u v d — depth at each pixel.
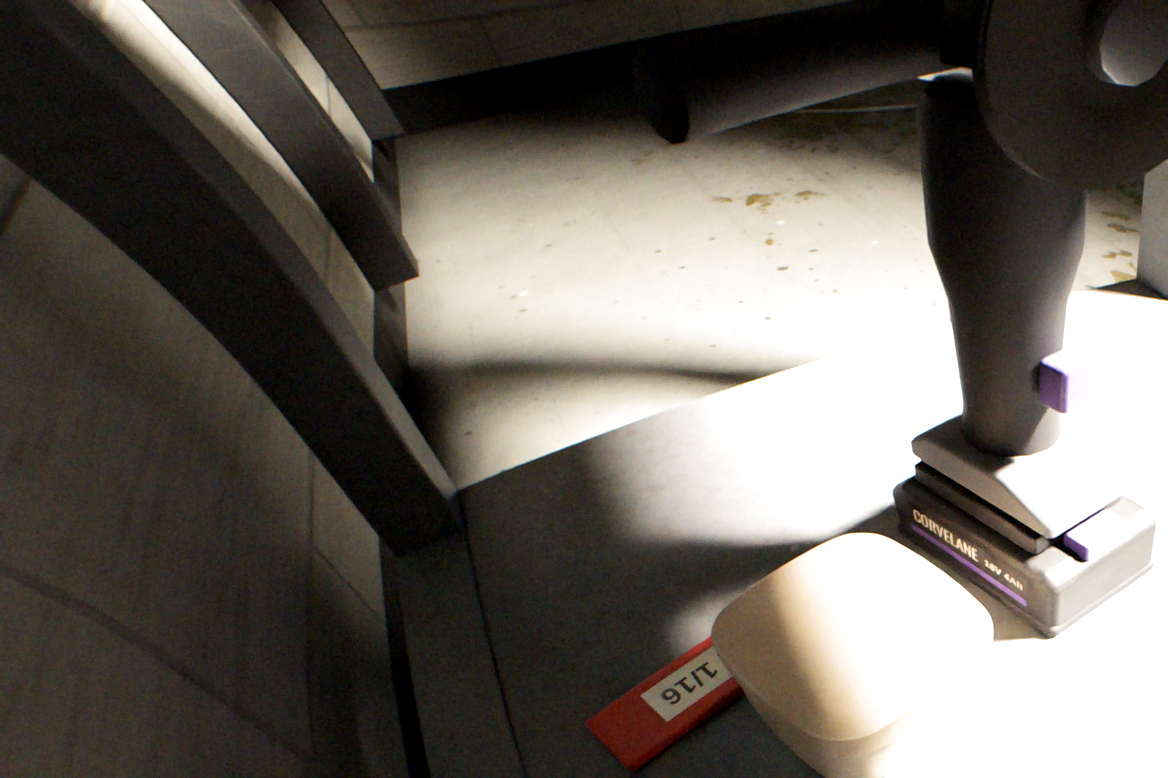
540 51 1.531
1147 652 0.450
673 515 0.507
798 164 1.257
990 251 0.302
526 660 0.444
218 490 0.377
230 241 0.311
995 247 0.300
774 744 0.416
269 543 0.415
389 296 0.950
